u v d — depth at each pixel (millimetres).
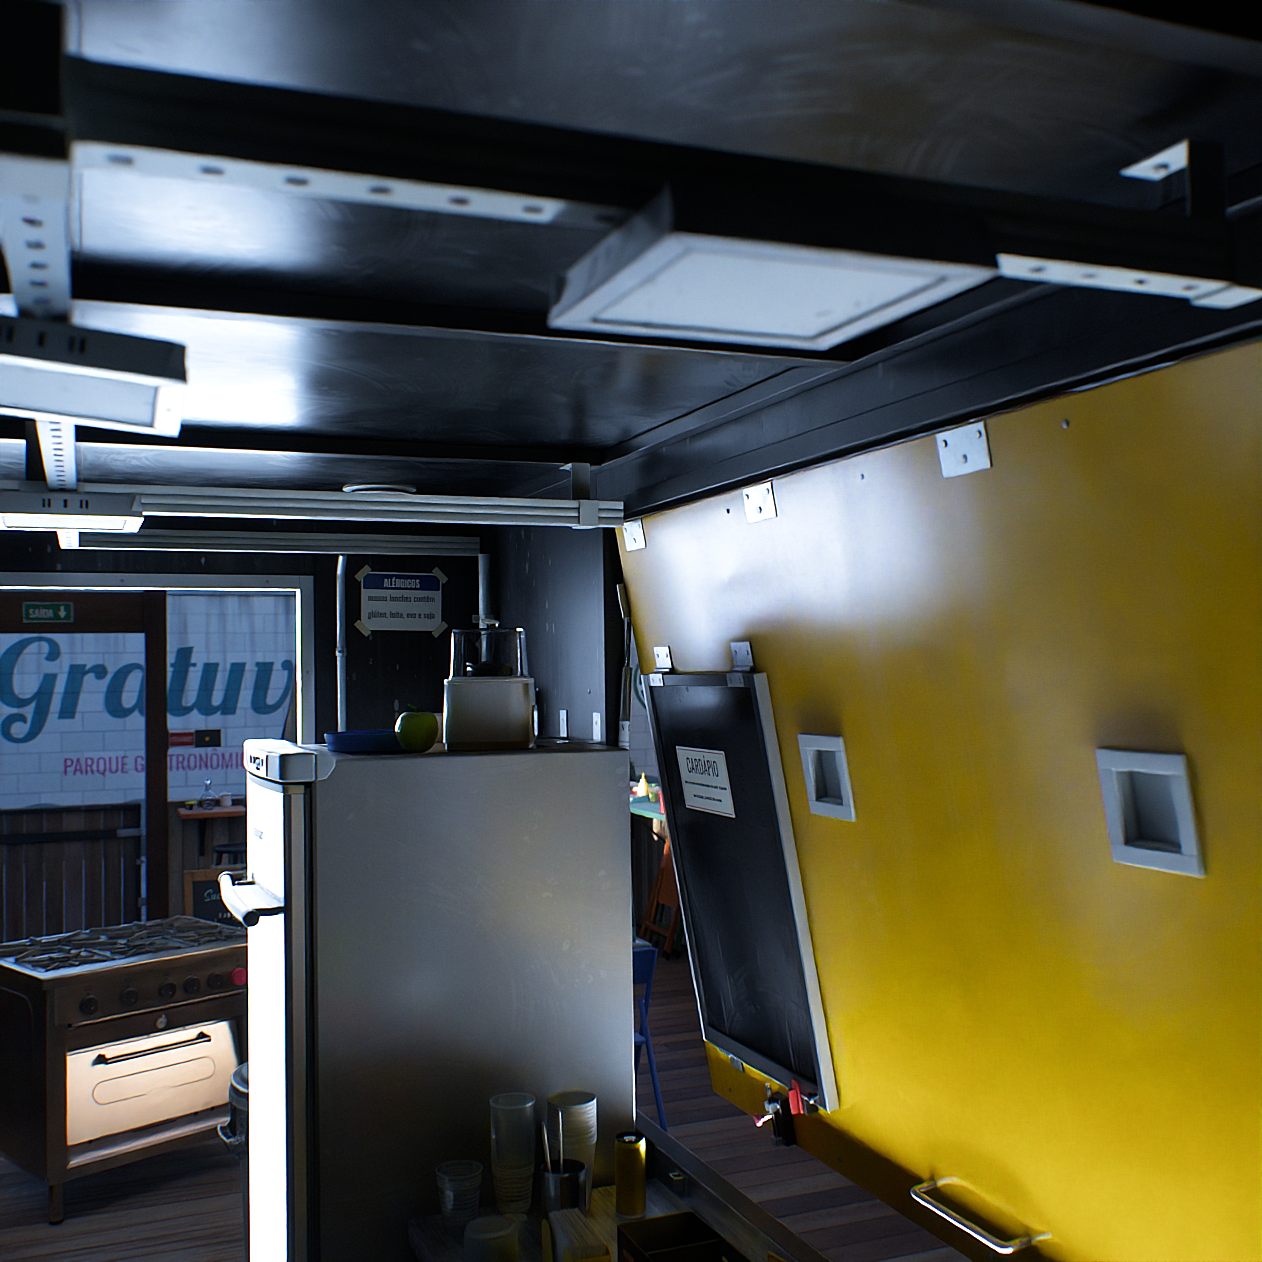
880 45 949
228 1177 4973
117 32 913
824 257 784
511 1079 2448
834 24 917
